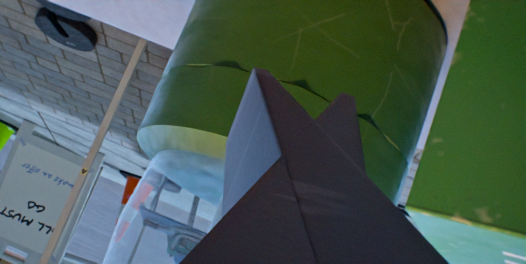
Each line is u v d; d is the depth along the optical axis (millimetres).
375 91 311
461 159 190
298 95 299
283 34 309
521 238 176
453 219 184
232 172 74
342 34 309
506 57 196
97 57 2979
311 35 308
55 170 4669
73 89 3558
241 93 304
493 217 180
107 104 3573
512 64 194
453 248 211
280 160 58
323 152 61
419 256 51
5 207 4652
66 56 3115
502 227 178
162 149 334
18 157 4645
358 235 51
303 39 307
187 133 310
